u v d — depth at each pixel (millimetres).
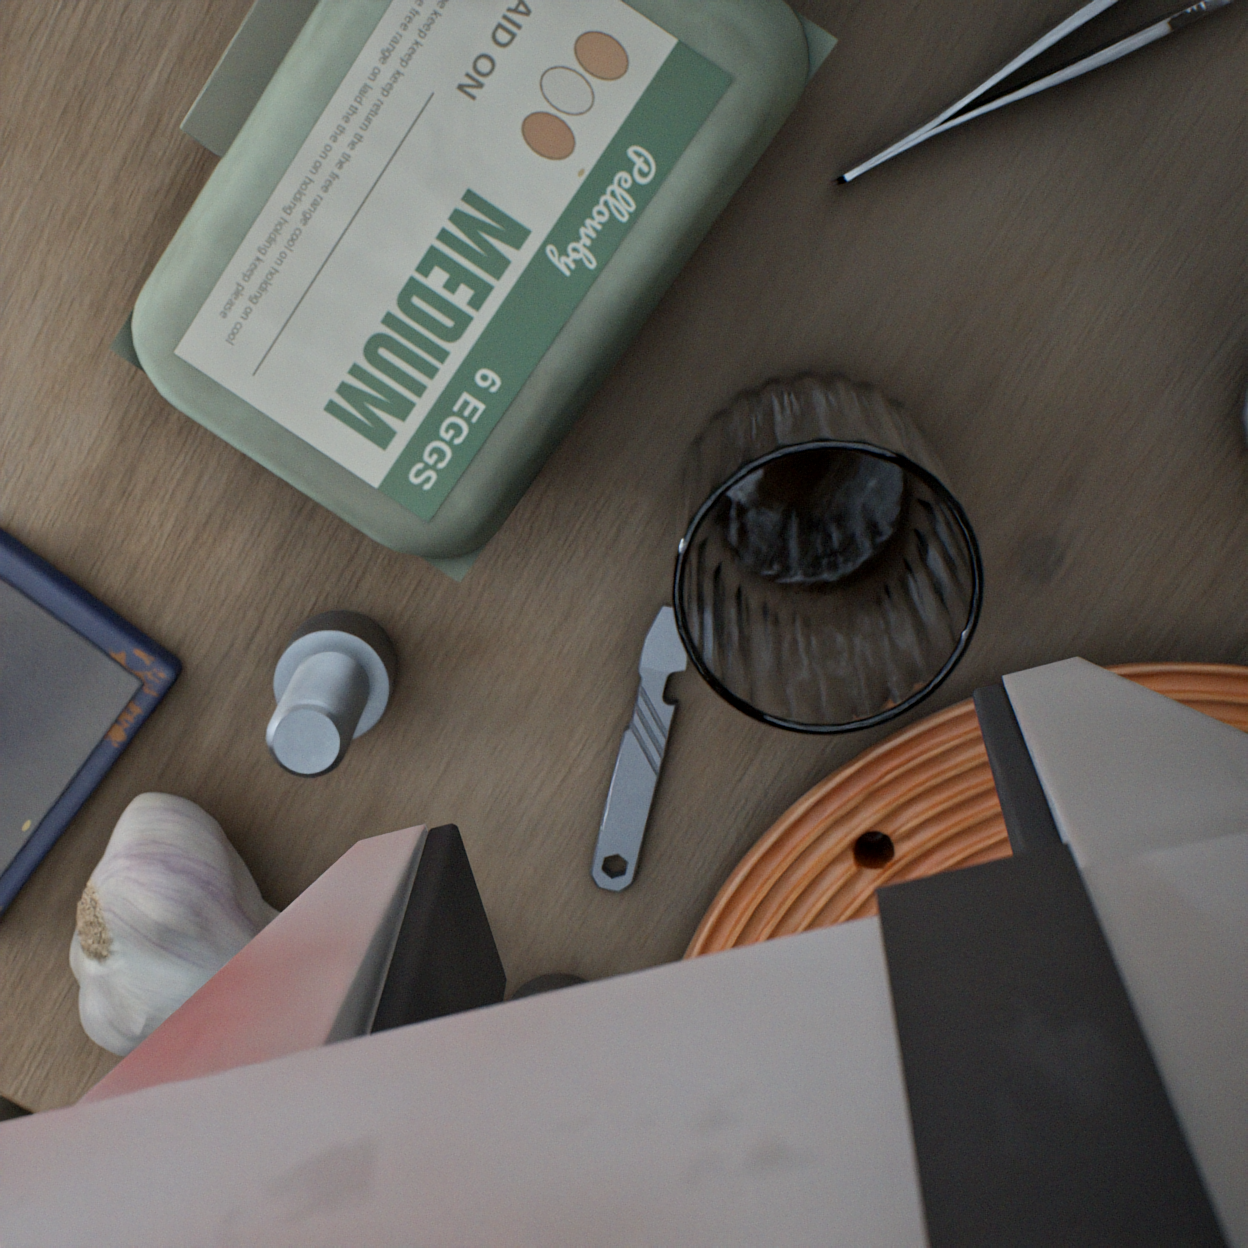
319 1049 91
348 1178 80
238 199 578
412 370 583
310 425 591
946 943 80
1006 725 148
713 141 557
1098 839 120
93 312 662
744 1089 77
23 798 694
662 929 693
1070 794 128
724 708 671
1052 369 630
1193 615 644
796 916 666
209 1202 82
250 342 587
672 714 668
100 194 652
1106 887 83
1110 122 609
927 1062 72
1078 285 622
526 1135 79
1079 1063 68
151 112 643
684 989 86
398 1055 88
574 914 696
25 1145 91
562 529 662
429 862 158
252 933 675
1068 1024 71
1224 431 628
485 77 560
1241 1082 68
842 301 632
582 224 567
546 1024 87
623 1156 76
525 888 696
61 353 667
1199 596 642
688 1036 82
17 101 647
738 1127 75
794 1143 73
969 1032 73
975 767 645
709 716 672
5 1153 91
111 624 678
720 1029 82
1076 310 624
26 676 682
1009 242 621
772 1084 77
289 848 702
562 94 558
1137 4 600
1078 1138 64
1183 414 628
